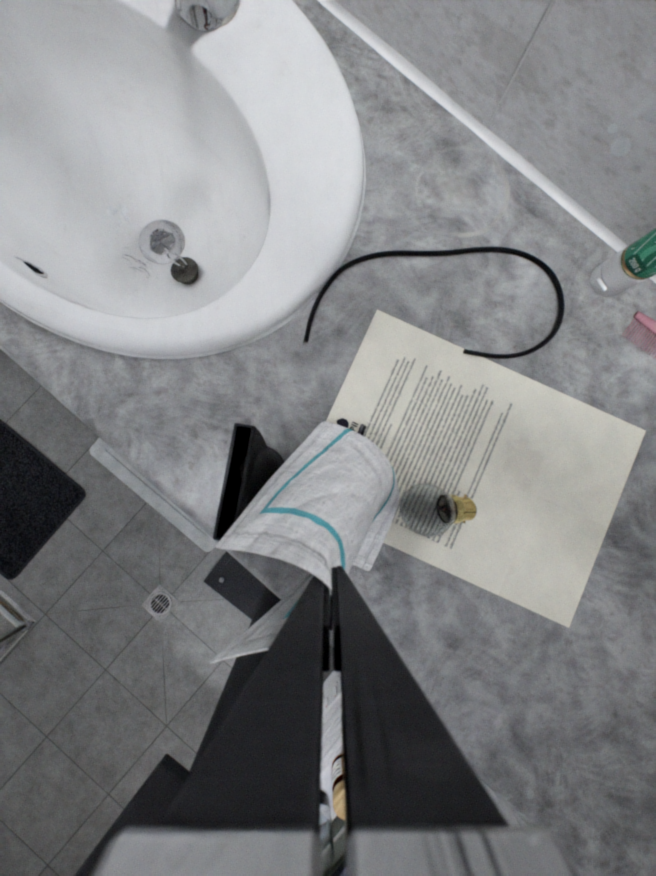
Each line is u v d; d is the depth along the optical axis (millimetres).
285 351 271
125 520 1011
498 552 264
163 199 394
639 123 216
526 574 264
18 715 972
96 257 381
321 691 66
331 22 289
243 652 118
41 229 358
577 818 254
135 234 395
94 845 955
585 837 253
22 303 253
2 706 972
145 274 388
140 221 396
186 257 381
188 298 383
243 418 267
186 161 379
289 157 264
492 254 279
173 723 979
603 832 253
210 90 289
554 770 255
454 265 278
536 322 276
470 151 284
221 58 268
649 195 241
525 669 259
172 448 264
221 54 268
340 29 289
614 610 264
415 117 285
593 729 258
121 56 317
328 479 173
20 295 253
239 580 994
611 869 252
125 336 253
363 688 59
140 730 976
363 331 273
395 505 259
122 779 967
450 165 283
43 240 353
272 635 123
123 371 267
